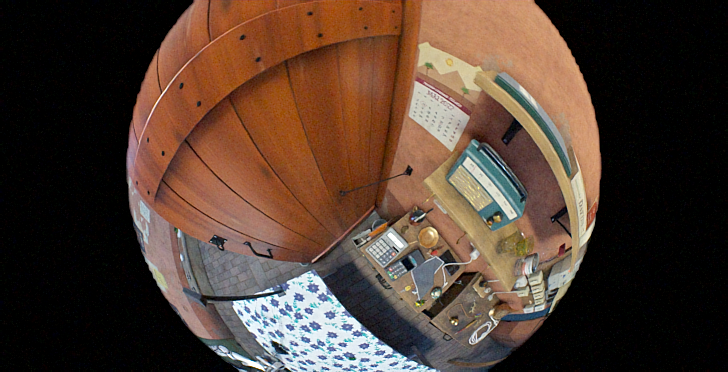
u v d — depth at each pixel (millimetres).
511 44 108
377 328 885
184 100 73
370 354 344
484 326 256
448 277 585
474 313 361
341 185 652
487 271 456
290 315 488
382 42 309
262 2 74
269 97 220
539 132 88
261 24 102
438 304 521
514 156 251
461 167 308
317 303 564
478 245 280
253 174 285
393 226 762
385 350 363
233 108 174
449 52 268
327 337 424
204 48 54
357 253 1365
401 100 528
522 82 144
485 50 182
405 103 520
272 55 157
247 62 133
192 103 90
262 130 249
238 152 227
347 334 450
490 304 359
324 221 756
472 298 430
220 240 260
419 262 606
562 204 96
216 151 182
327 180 546
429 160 574
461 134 389
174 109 60
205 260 978
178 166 108
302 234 656
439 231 734
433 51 304
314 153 411
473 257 450
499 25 97
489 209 277
